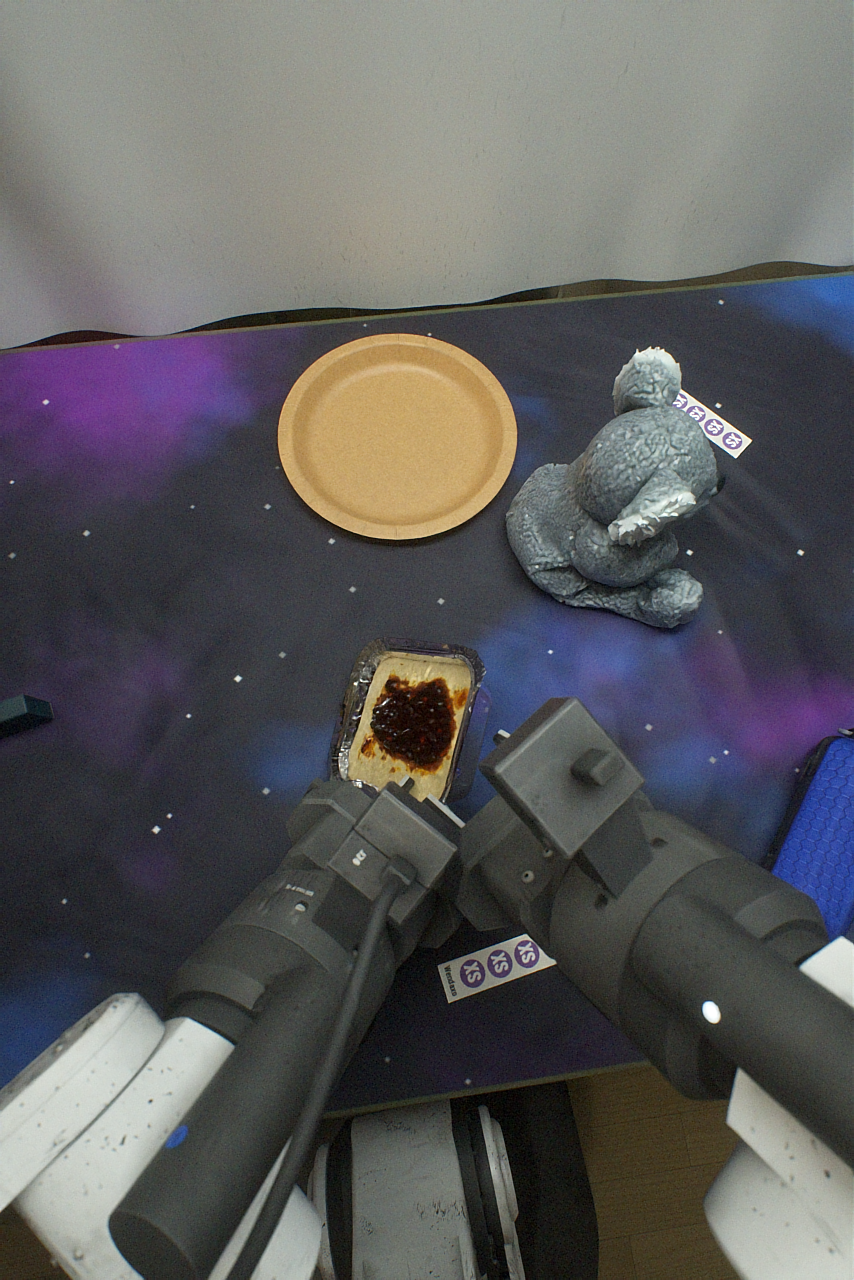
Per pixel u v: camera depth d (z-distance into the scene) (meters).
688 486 0.449
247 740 0.572
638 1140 1.180
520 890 0.306
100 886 0.536
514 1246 0.869
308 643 0.598
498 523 0.636
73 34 0.437
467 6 0.450
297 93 0.493
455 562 0.624
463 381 0.673
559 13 0.465
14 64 0.443
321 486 0.638
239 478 0.644
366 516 0.629
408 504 0.639
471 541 0.630
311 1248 0.240
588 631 0.607
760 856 0.553
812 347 0.703
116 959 0.521
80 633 0.596
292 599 0.609
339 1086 0.499
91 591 0.607
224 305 0.681
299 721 0.577
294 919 0.308
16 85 0.454
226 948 0.292
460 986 0.520
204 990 0.280
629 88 0.525
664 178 0.607
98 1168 0.216
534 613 0.611
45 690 0.580
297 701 0.582
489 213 0.608
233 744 0.570
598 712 0.585
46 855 0.541
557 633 0.606
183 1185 0.196
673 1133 1.184
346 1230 0.605
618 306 0.713
